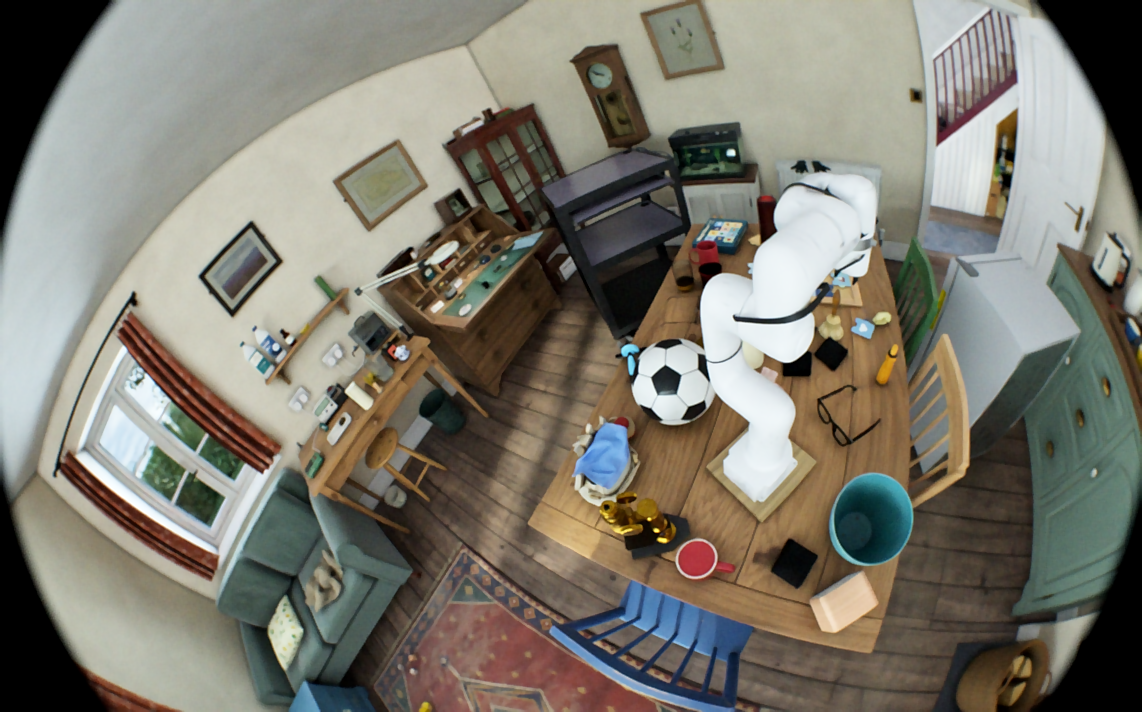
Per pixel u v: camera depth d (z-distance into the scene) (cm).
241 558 102.8
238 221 112.4
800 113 138.5
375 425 158.9
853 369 70.1
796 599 44.5
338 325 178.9
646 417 90.2
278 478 138.9
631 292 223.9
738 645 59.8
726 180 178.5
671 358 72.5
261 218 124.0
